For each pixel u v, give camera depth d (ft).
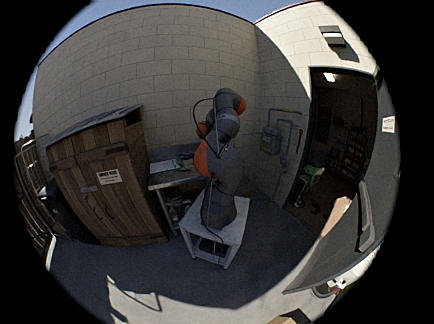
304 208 4.313
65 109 1.719
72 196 1.500
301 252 2.297
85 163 1.518
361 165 3.266
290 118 3.736
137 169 2.355
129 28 1.566
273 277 1.842
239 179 1.598
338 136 5.942
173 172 3.048
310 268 1.181
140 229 2.763
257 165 6.372
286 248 2.742
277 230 3.651
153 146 4.078
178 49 2.880
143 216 2.626
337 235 1.143
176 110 3.896
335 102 5.243
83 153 1.437
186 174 2.946
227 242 1.594
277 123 4.042
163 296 1.441
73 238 1.690
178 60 3.103
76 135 1.265
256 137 5.792
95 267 1.349
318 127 8.209
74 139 1.259
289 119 3.452
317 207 4.034
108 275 1.383
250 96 4.728
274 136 4.116
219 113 1.883
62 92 1.274
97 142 1.577
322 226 2.866
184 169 3.195
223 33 2.969
